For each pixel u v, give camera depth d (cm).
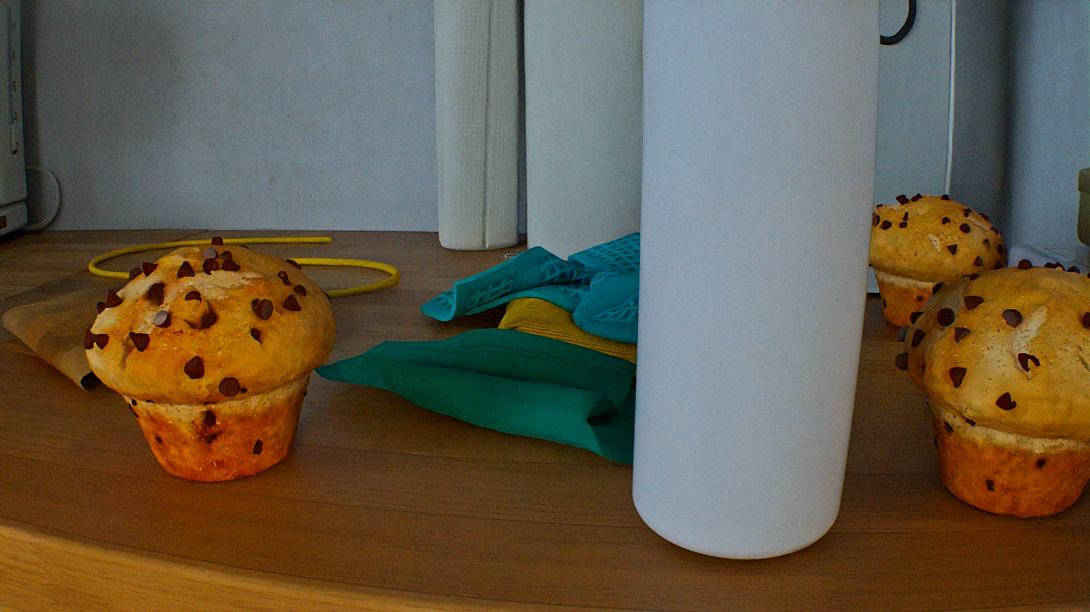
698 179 18.9
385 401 33.5
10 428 28.7
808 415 19.7
